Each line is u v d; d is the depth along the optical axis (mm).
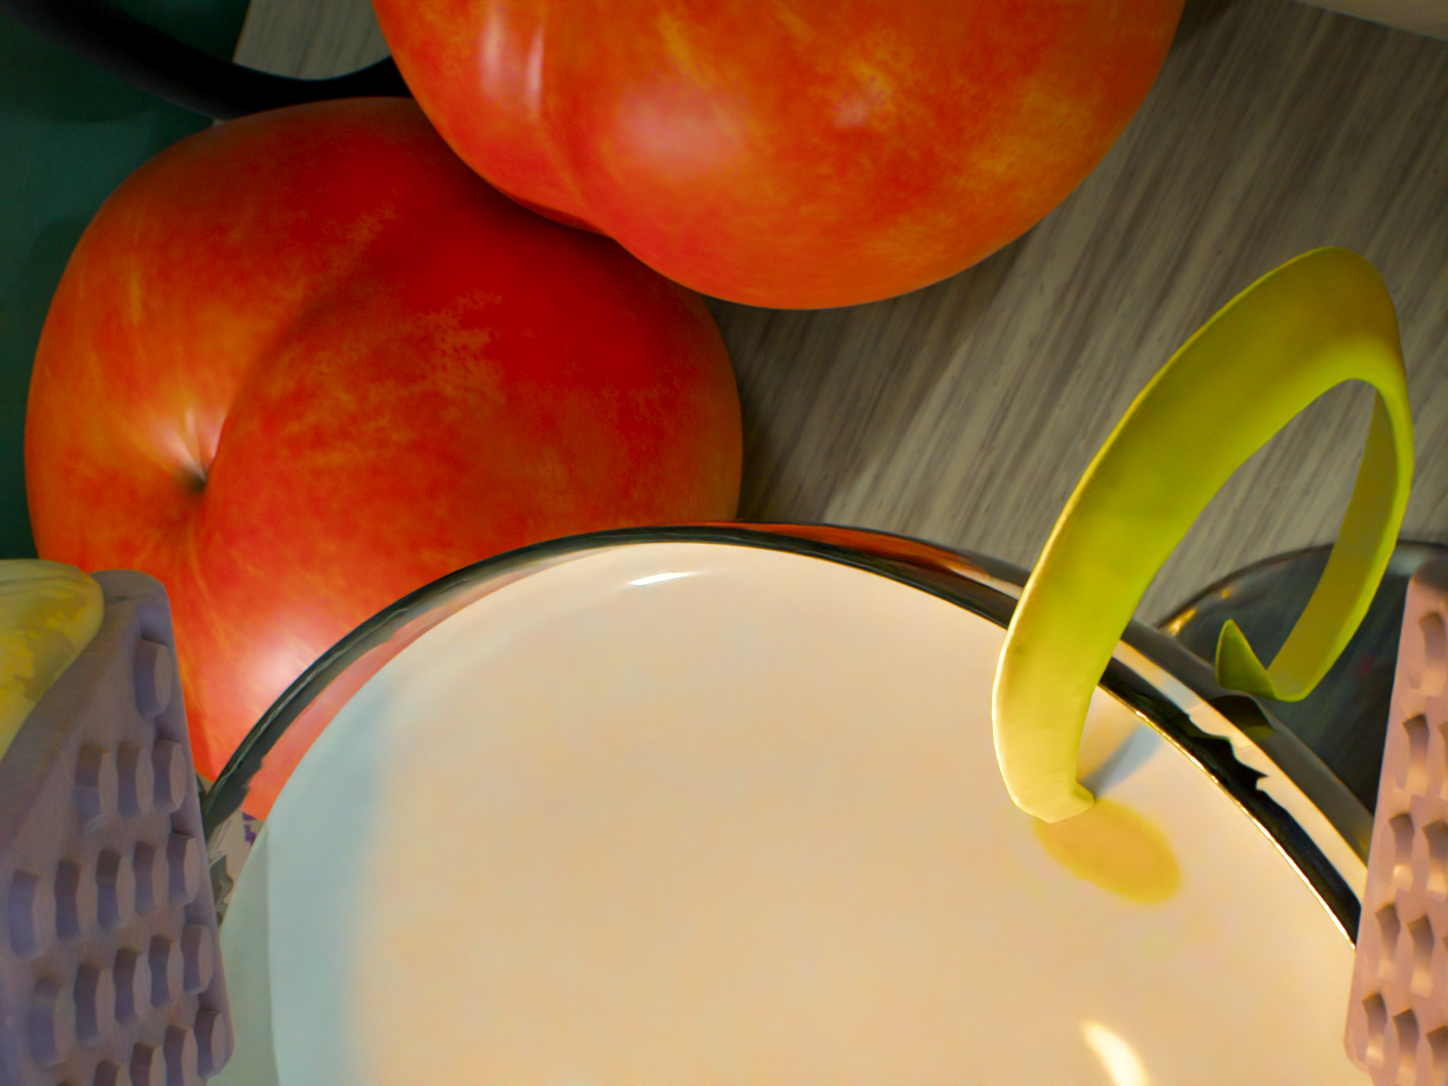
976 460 300
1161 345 285
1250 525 283
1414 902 97
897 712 162
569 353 264
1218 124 276
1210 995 155
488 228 268
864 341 305
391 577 262
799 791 168
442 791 184
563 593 173
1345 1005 150
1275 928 151
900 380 303
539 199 259
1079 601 139
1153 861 155
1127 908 157
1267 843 150
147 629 95
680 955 176
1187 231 280
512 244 266
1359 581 157
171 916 100
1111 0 234
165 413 271
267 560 265
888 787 164
